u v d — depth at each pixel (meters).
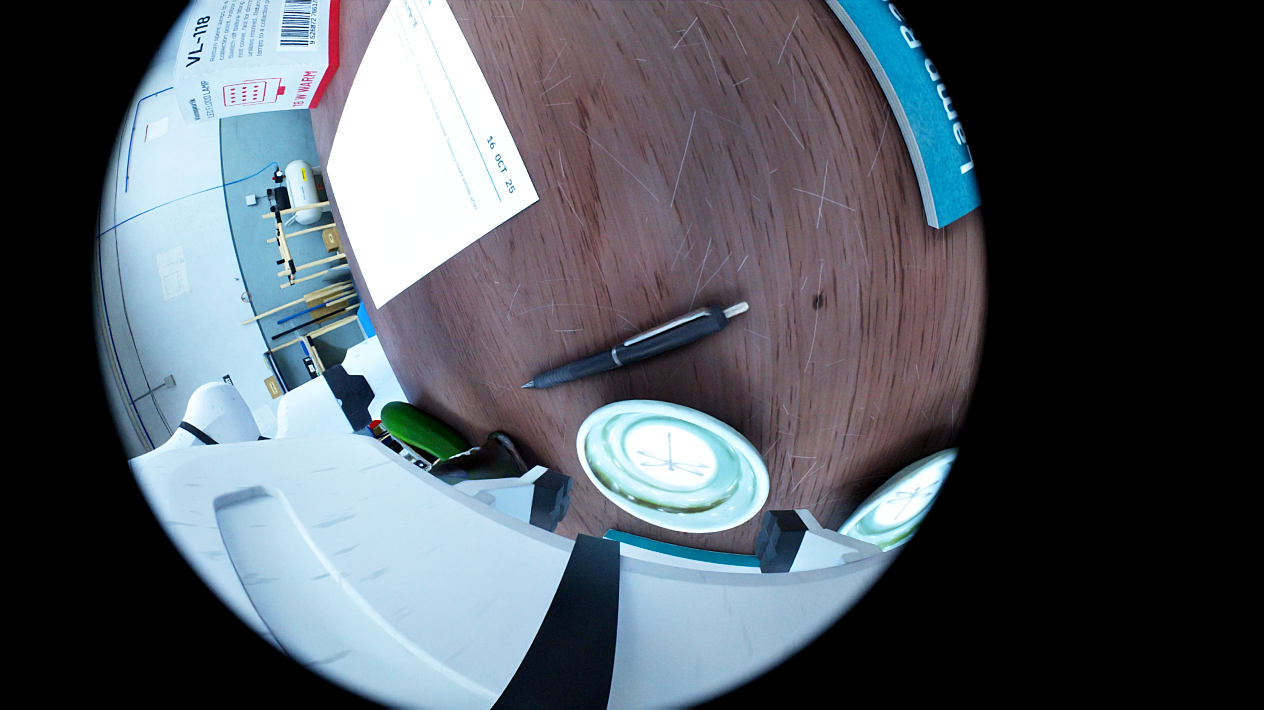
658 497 0.126
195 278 1.320
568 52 0.093
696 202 0.087
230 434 0.221
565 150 0.110
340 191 0.289
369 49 0.171
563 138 0.108
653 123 0.086
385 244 0.245
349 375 0.372
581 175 0.110
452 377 0.249
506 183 0.134
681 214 0.092
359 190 0.250
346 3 0.178
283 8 0.138
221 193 1.511
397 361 0.344
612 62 0.086
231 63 0.121
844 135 0.050
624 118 0.091
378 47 0.163
